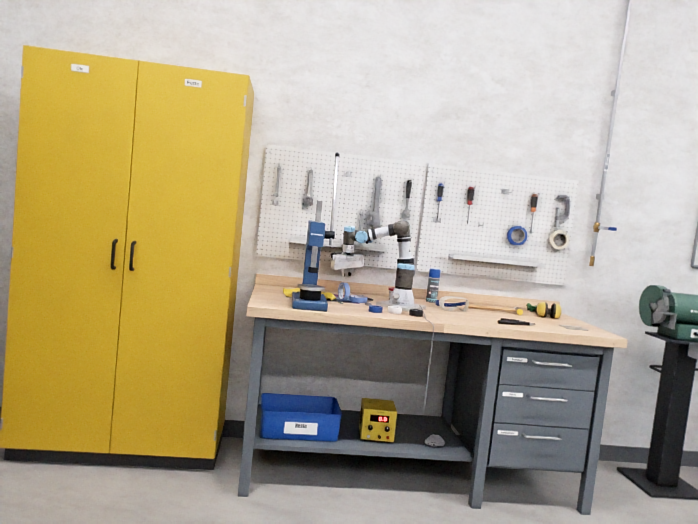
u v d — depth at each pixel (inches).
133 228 112.44
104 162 110.77
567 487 130.68
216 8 128.94
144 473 116.50
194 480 115.74
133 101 110.28
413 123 135.72
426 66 134.80
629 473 140.21
